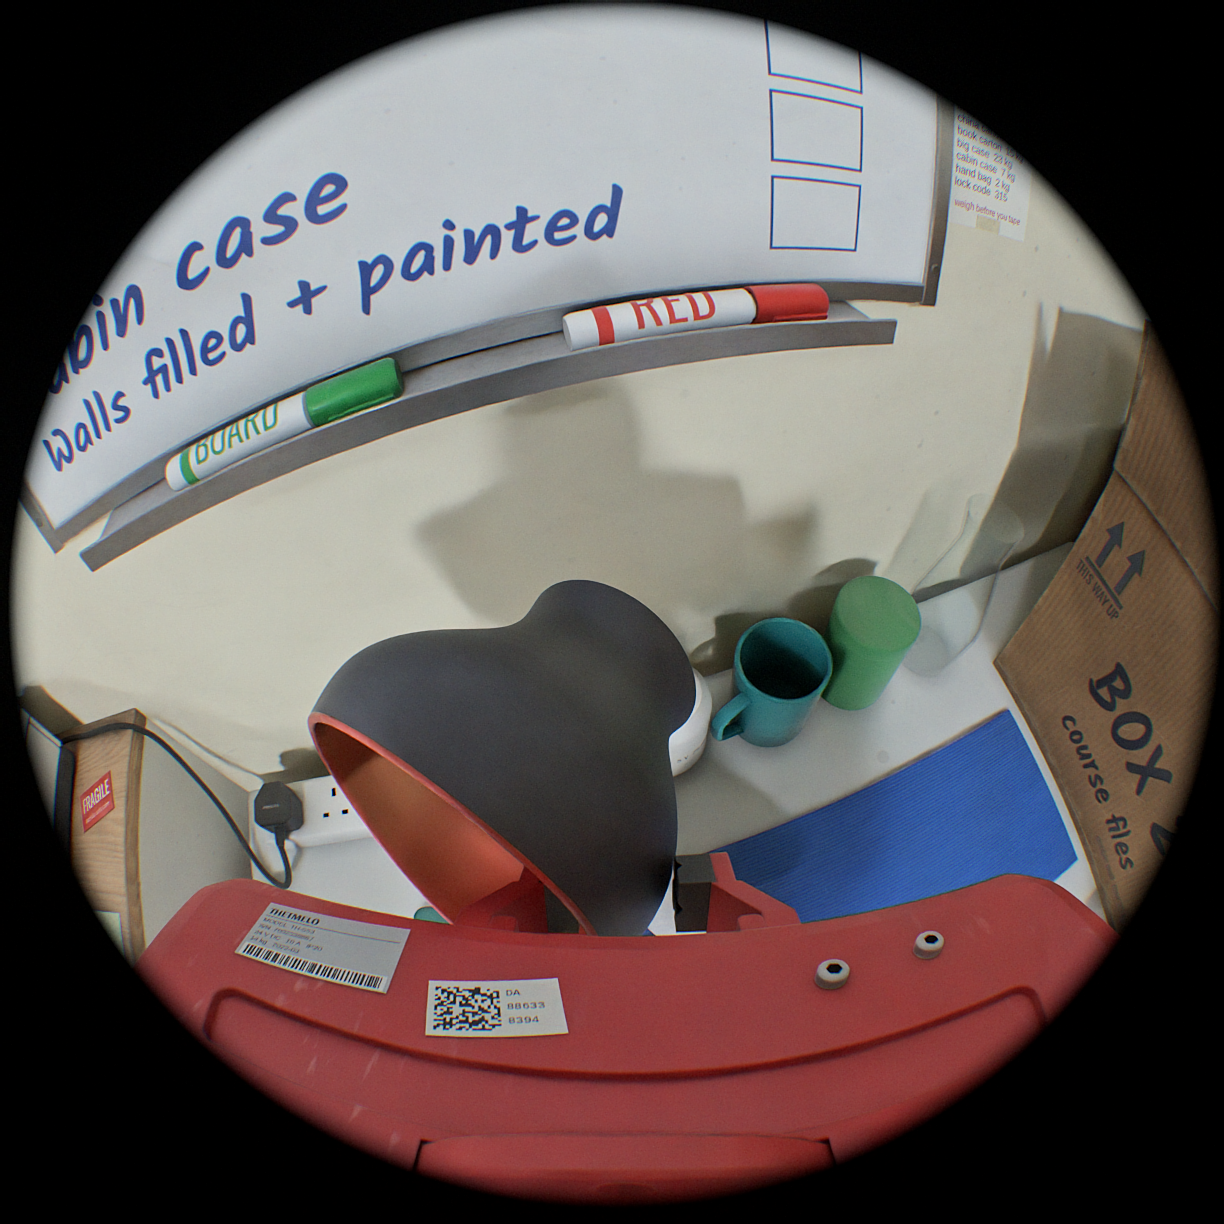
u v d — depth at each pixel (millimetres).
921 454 419
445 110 144
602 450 337
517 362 233
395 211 177
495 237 204
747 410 341
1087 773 364
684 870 131
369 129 139
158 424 201
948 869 387
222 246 152
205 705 401
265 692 414
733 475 384
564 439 323
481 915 108
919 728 482
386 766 199
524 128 162
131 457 205
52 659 281
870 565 531
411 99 134
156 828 339
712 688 532
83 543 233
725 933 93
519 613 434
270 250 166
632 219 213
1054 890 76
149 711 380
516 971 81
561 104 156
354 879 429
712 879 126
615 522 388
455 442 301
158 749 388
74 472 187
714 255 237
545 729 122
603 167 187
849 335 237
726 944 88
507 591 411
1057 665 405
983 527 548
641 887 124
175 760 413
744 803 460
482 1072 57
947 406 380
